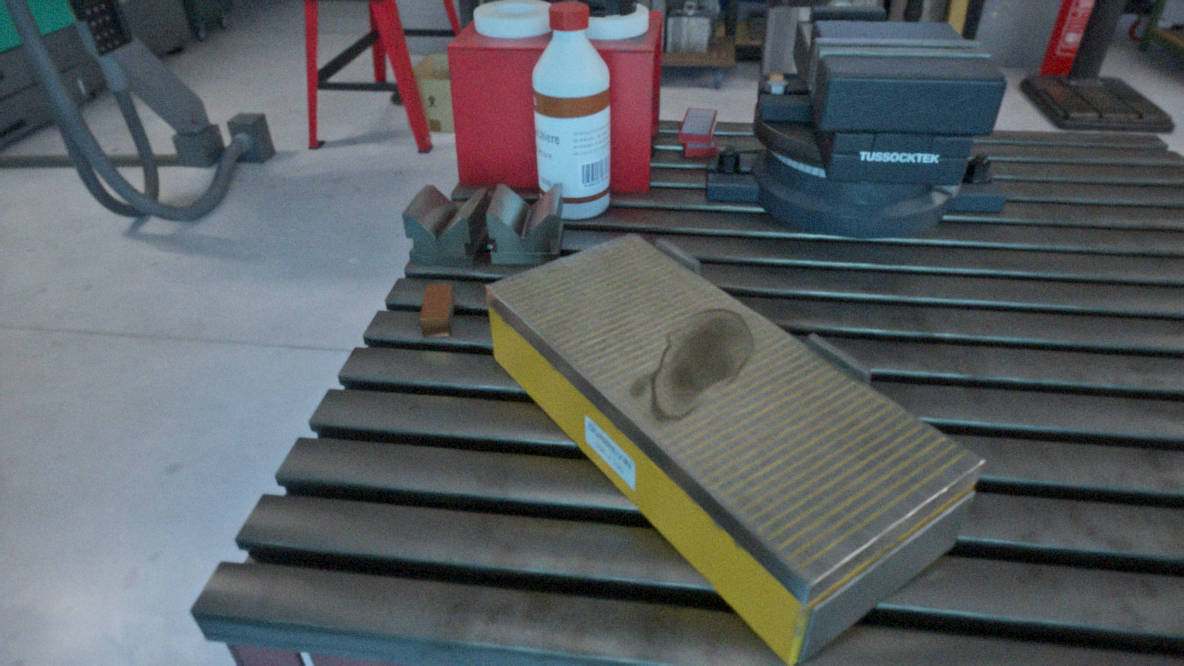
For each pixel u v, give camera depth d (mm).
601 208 752
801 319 606
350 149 3100
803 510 366
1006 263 669
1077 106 3159
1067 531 434
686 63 3504
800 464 390
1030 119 3228
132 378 1927
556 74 669
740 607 390
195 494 1608
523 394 547
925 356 565
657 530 440
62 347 2040
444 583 437
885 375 557
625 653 379
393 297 643
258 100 3600
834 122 584
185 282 2295
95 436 1758
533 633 388
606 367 456
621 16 761
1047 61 3566
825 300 642
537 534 439
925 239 706
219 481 1637
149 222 2614
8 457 1708
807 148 680
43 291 2268
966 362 559
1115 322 595
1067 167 826
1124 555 424
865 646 379
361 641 398
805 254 688
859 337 600
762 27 3900
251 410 1821
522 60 750
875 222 698
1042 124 3181
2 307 2202
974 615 393
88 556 1484
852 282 649
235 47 4331
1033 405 520
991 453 484
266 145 3000
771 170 754
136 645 1328
